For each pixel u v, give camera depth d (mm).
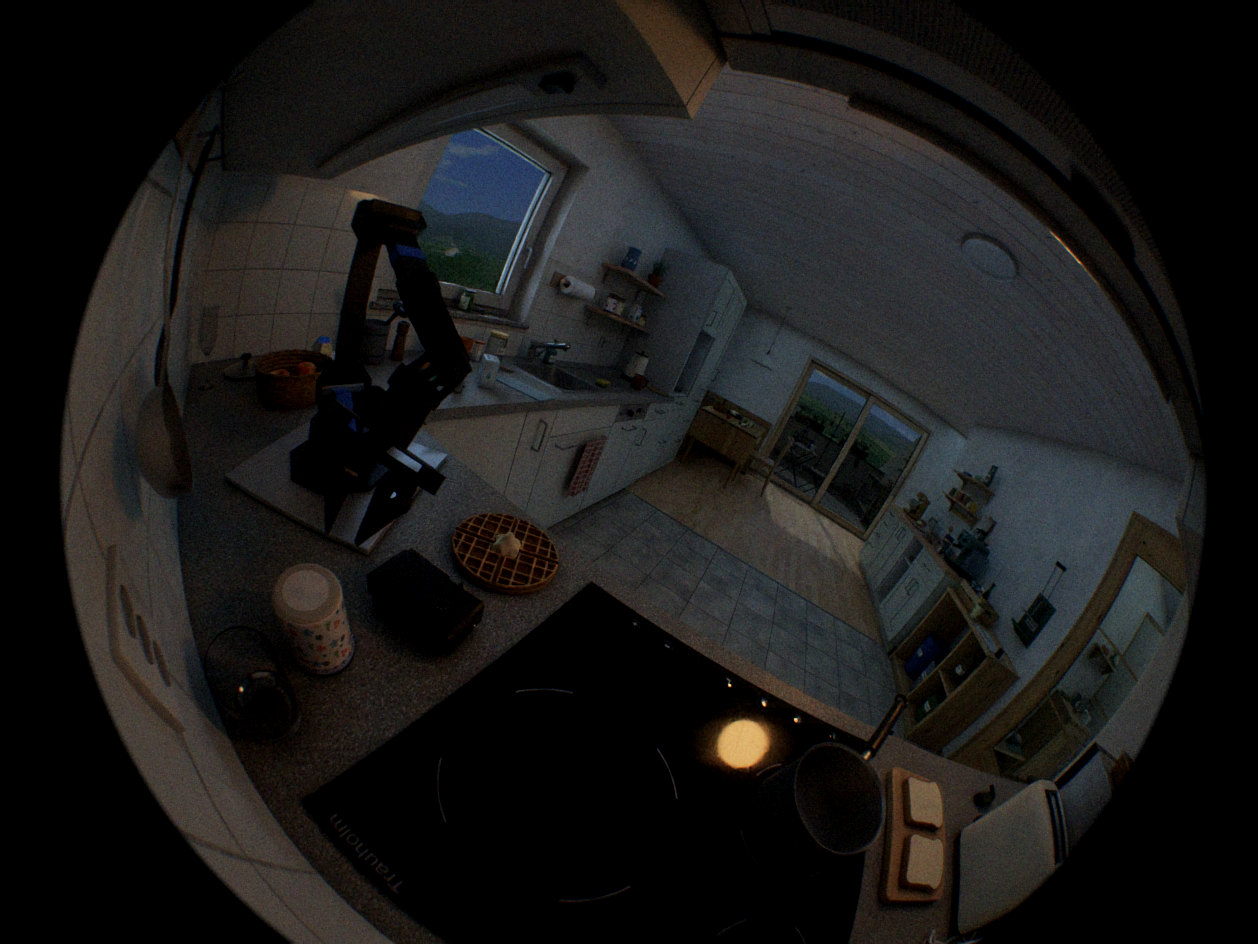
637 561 2278
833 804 291
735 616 2140
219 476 311
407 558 386
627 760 314
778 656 1916
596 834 223
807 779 330
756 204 1725
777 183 1357
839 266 1979
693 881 189
